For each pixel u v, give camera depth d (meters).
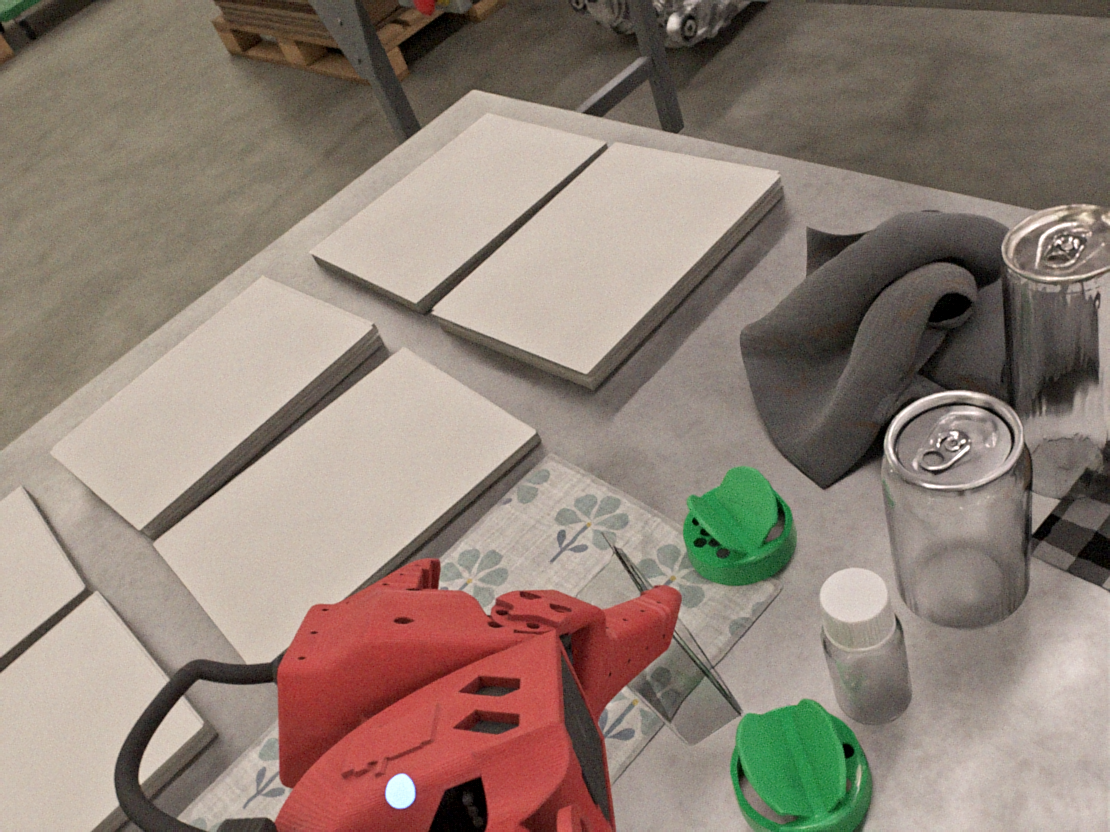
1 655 0.714
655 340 0.738
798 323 0.645
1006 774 0.458
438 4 1.395
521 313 0.778
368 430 0.754
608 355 0.724
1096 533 0.522
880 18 2.588
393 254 0.905
